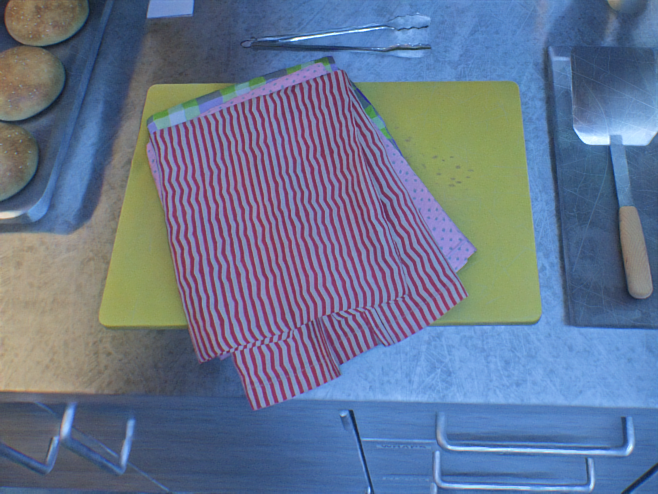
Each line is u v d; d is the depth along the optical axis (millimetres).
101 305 818
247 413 911
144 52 1022
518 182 896
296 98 912
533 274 834
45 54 985
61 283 847
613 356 801
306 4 1067
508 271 836
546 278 848
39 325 821
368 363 798
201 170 877
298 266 801
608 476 1161
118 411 919
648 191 905
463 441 1007
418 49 993
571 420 900
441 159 913
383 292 801
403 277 804
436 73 1001
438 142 926
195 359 801
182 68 1007
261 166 870
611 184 910
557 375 790
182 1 1066
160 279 833
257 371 774
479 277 833
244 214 847
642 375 790
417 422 926
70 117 931
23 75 957
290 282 799
